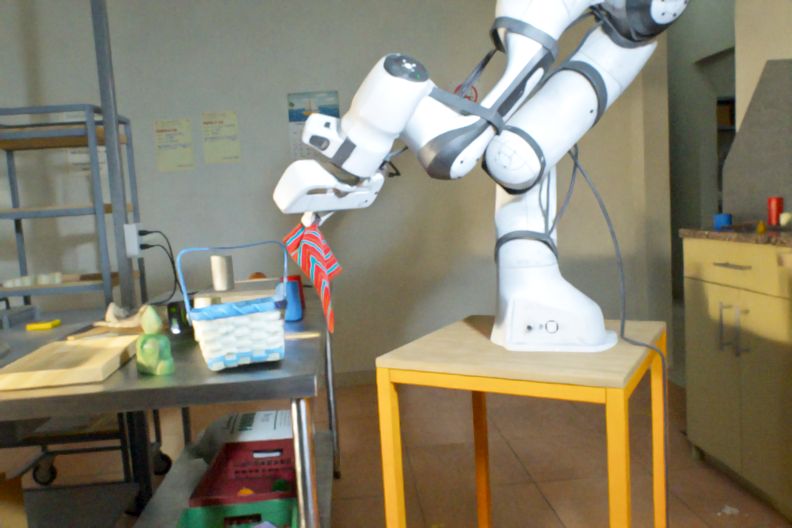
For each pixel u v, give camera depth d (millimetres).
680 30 5823
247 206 3832
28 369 1311
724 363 2295
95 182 2271
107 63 2179
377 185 1109
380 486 2531
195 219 3822
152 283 3843
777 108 2490
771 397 2047
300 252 1081
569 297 1130
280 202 1005
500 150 1067
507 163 1064
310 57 3773
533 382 995
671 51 6003
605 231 3970
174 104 3754
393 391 1140
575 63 1080
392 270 3917
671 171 6154
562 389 972
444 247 3922
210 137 3780
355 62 3791
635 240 3974
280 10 3739
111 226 3798
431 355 1132
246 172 3814
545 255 1146
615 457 942
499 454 2768
